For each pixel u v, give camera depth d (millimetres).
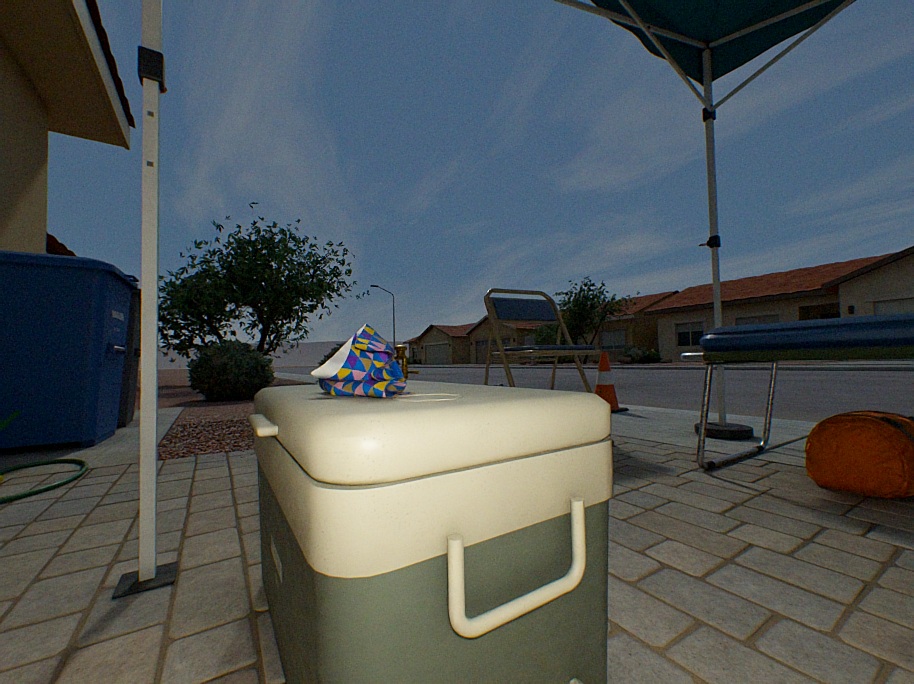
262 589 698
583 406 428
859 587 669
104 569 782
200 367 4422
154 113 761
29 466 1611
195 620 617
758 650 534
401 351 2536
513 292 2137
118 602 668
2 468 1599
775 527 909
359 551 291
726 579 704
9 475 1490
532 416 383
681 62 1968
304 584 351
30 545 893
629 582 702
